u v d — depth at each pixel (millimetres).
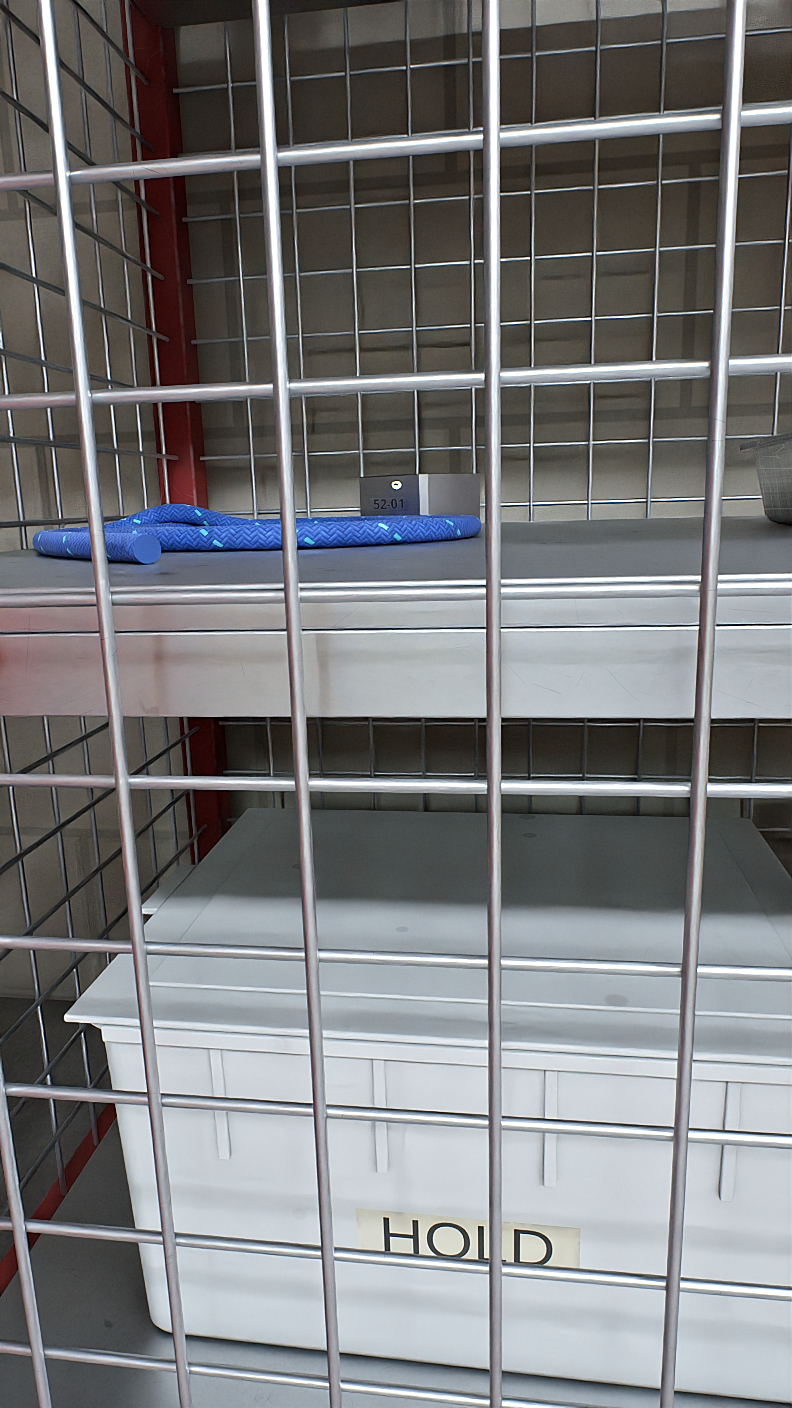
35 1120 830
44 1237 567
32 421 884
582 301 790
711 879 563
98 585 232
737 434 797
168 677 272
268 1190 458
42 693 279
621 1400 453
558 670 255
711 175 723
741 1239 424
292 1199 458
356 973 464
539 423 818
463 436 830
